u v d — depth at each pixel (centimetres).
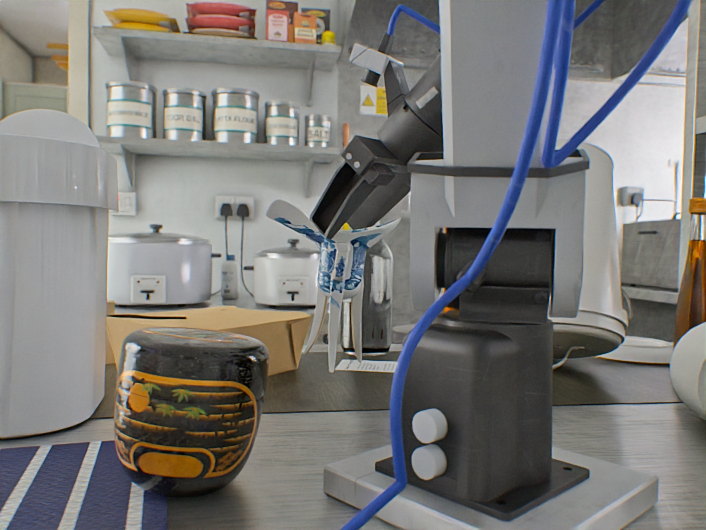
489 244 28.0
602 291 67.9
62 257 45.9
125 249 184.7
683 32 268.9
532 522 29.1
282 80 243.7
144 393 32.7
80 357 47.8
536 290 31.9
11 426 44.4
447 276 33.5
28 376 44.7
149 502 33.7
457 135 30.3
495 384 30.7
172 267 187.6
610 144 268.9
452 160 31.1
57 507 32.9
